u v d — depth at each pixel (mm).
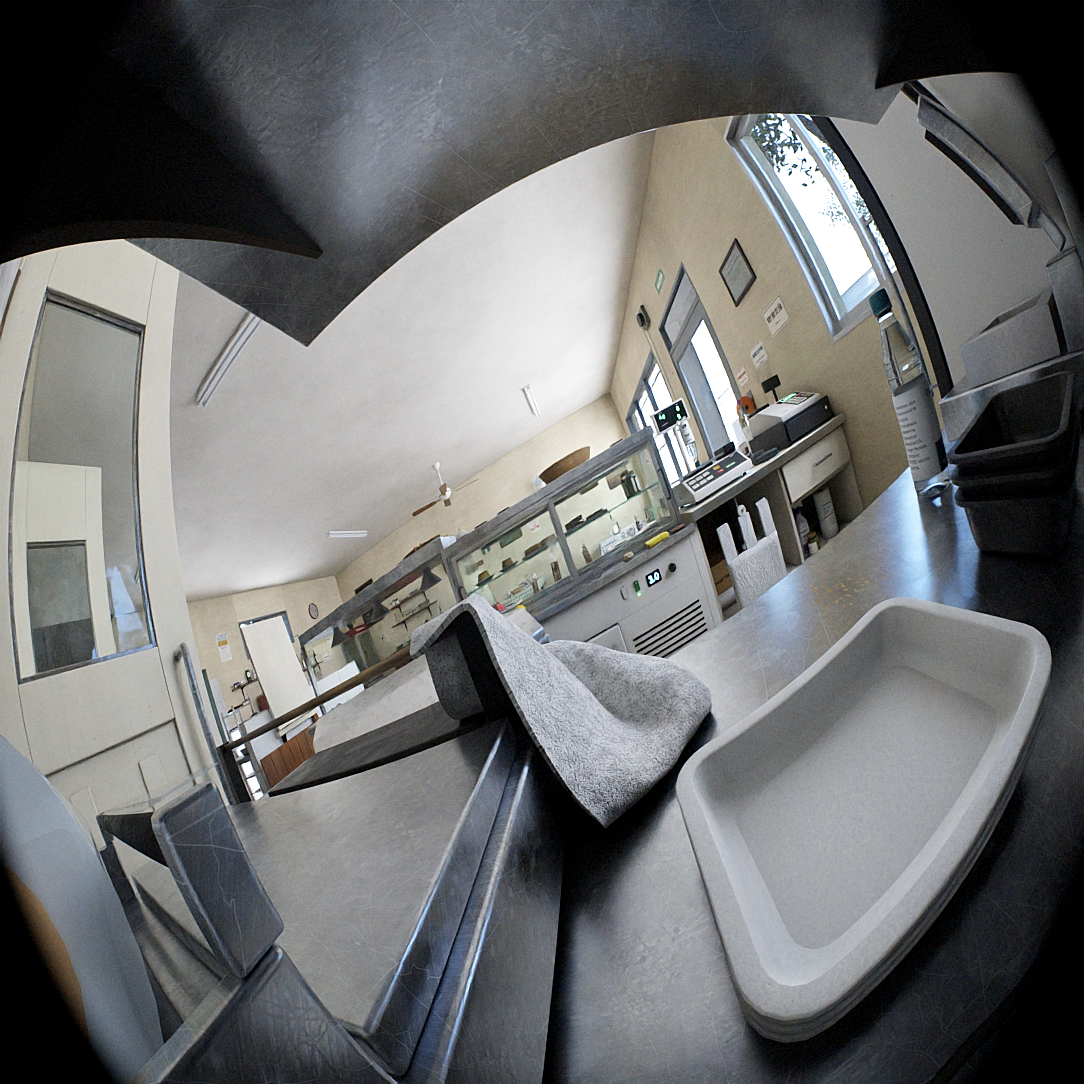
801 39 102
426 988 66
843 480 1476
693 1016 77
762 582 1415
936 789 61
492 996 76
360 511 5648
